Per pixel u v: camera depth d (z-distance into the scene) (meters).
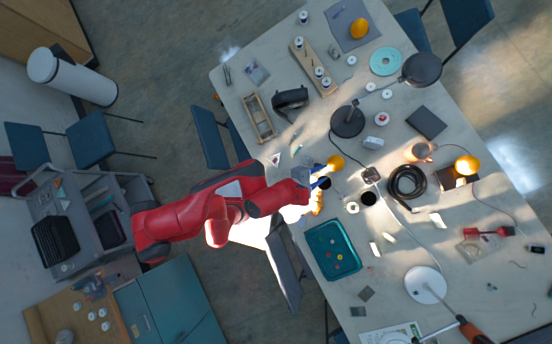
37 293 1.379
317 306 1.816
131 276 1.972
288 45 1.204
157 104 2.251
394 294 1.035
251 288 1.946
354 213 1.090
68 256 1.372
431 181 1.022
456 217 0.994
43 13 1.981
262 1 2.046
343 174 1.110
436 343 0.989
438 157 1.020
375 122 1.063
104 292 1.221
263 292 1.921
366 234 1.074
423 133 1.019
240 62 1.263
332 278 1.080
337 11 1.151
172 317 1.545
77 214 1.439
